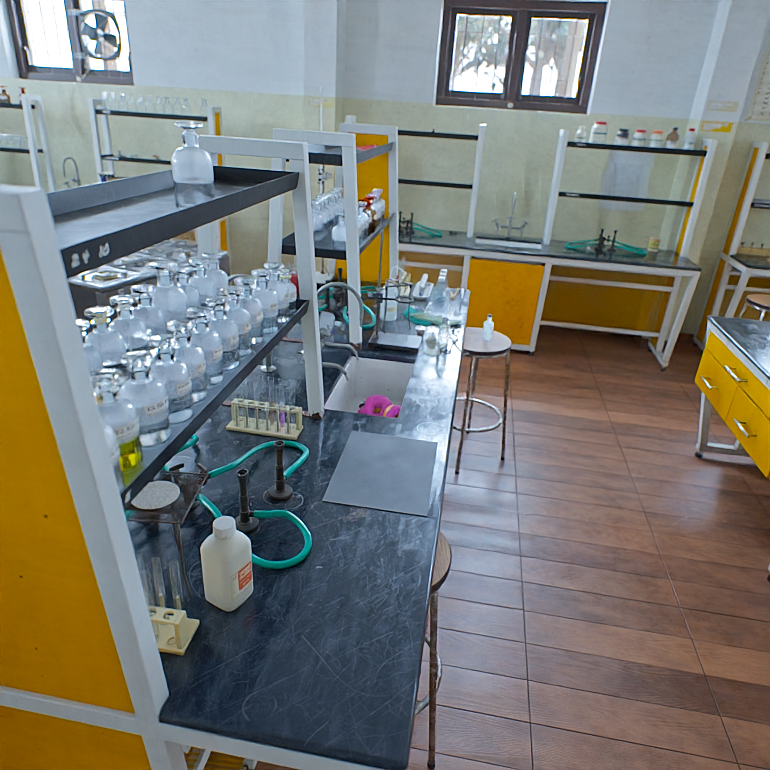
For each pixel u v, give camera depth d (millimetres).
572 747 1729
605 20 4139
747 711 1868
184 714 912
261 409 1802
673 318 4629
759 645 2107
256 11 4441
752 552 2564
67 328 663
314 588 1161
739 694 1922
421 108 4529
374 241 3080
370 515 1376
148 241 848
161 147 4995
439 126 4560
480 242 4466
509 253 4058
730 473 3133
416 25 4303
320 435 1690
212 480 1465
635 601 2265
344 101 4600
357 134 2873
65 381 670
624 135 4020
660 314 4400
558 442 3327
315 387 1731
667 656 2042
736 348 2635
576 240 4742
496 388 3925
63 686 933
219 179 1515
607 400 3856
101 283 2675
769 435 2272
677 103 4231
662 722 1817
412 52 4380
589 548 2527
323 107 4414
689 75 4149
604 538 2593
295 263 5227
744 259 4232
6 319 657
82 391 694
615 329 4496
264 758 908
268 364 2058
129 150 5053
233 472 1501
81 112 4985
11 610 874
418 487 1484
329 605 1124
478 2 4263
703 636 2130
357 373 2300
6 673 944
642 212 4573
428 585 1187
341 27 4298
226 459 1552
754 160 4188
